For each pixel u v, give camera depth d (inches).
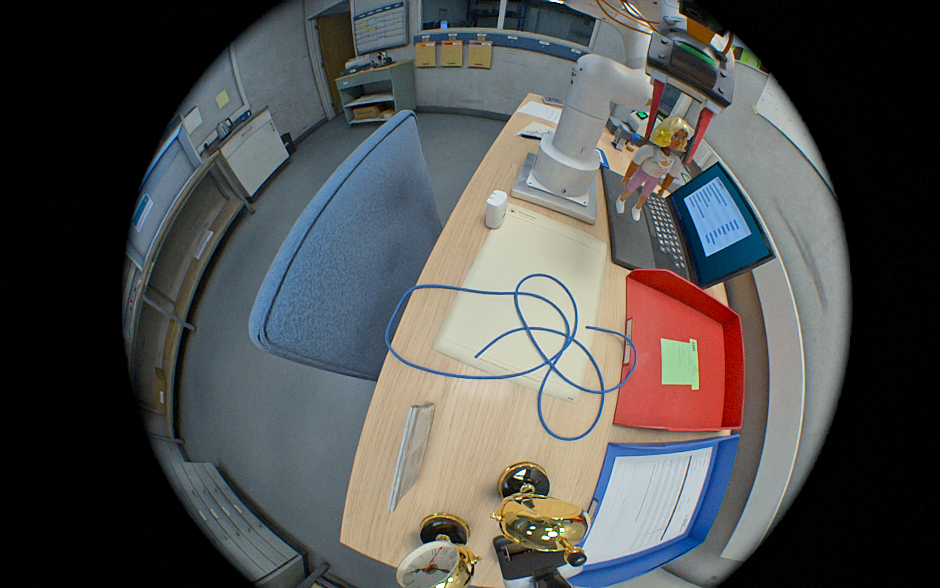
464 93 69.02
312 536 18.77
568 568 4.16
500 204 12.57
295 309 6.44
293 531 17.48
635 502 7.87
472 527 7.56
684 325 12.82
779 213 6.49
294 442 28.56
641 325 12.49
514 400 10.51
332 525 22.07
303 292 6.76
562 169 13.22
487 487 8.62
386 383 10.27
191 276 29.32
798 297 4.90
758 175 8.29
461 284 12.73
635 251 14.31
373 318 12.15
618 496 8.17
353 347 10.48
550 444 9.69
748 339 11.20
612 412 10.44
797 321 4.50
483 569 6.19
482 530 7.50
